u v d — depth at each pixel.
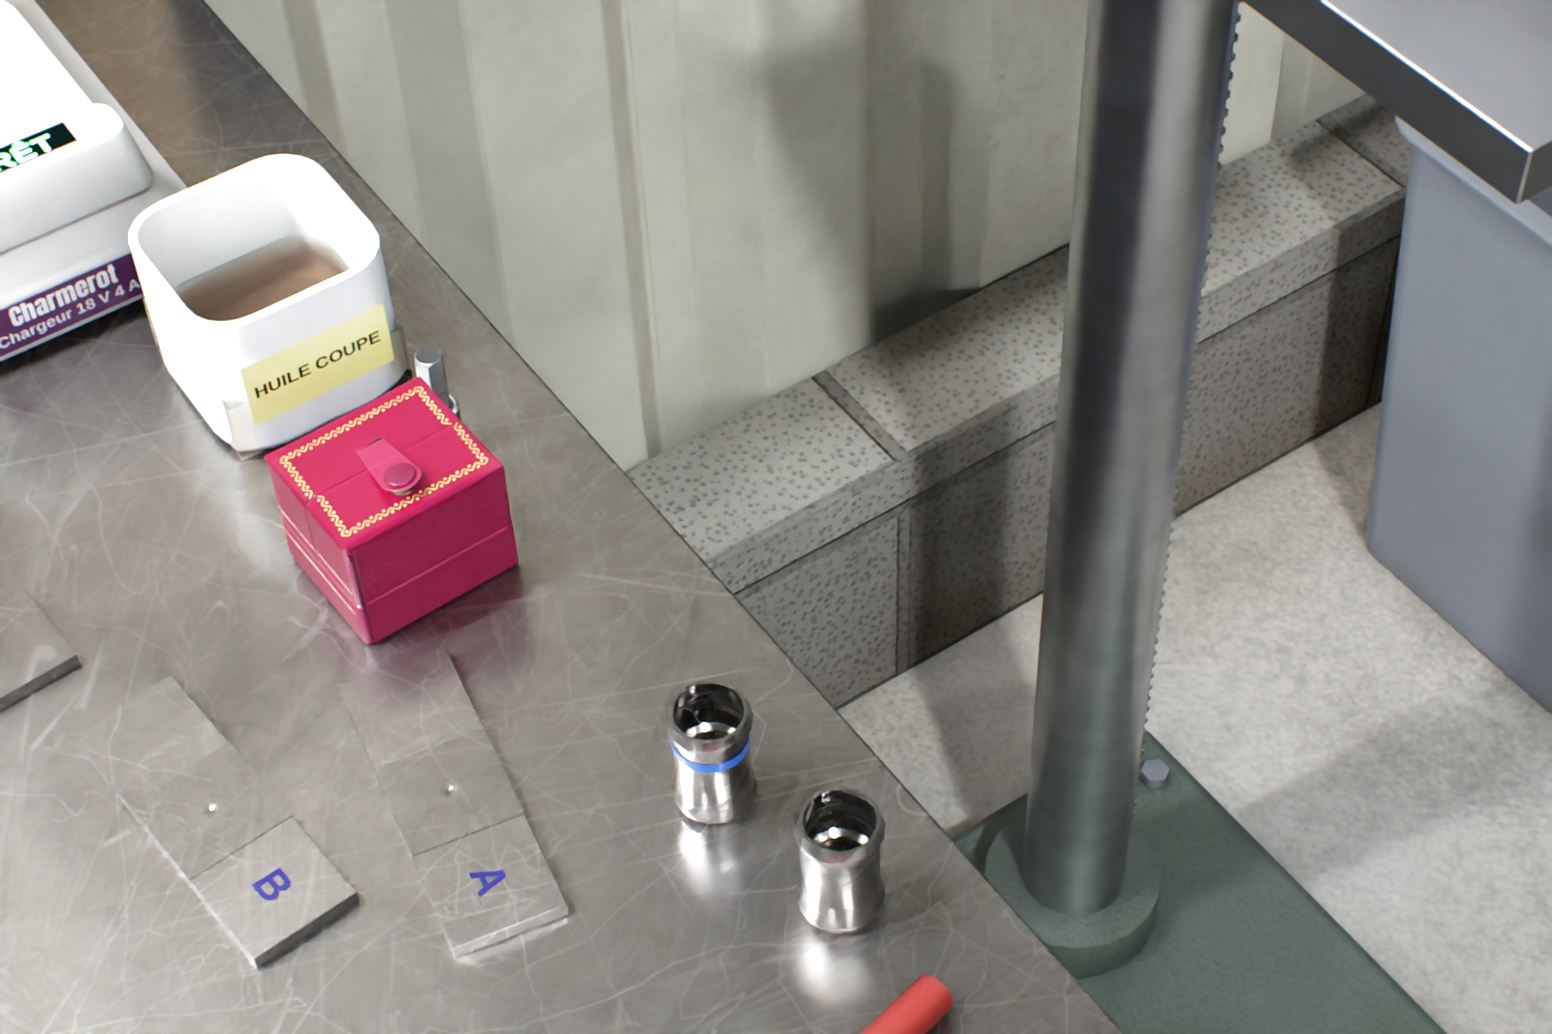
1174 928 1.823
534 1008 0.819
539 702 0.900
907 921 0.836
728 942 0.833
